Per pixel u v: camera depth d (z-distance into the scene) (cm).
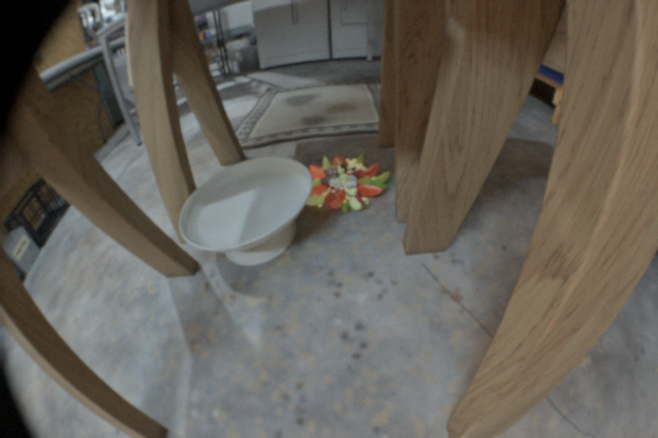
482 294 48.2
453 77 20.6
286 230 55.6
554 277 12.1
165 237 40.1
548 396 34.3
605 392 32.7
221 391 34.6
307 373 38.2
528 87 21.1
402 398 36.0
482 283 49.9
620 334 40.0
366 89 132.1
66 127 14.4
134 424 21.7
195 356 38.0
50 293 40.4
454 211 41.4
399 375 38.4
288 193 54.4
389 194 67.6
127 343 37.0
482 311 45.8
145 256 39.1
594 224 9.1
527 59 18.2
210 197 53.8
